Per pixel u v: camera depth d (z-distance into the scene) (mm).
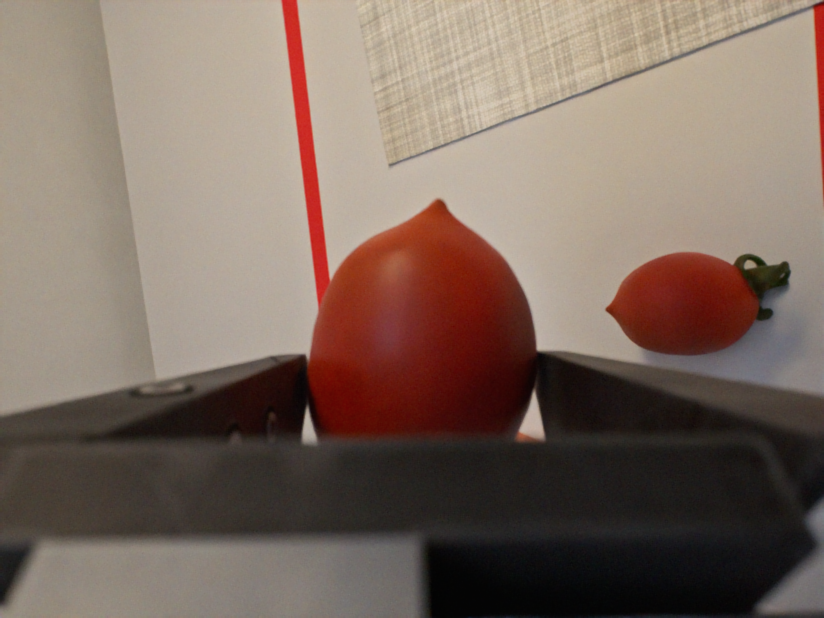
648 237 340
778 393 65
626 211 345
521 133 375
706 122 316
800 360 306
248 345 551
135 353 672
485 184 393
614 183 346
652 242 339
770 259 307
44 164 599
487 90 381
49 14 610
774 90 297
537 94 363
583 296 366
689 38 313
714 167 316
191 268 585
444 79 398
